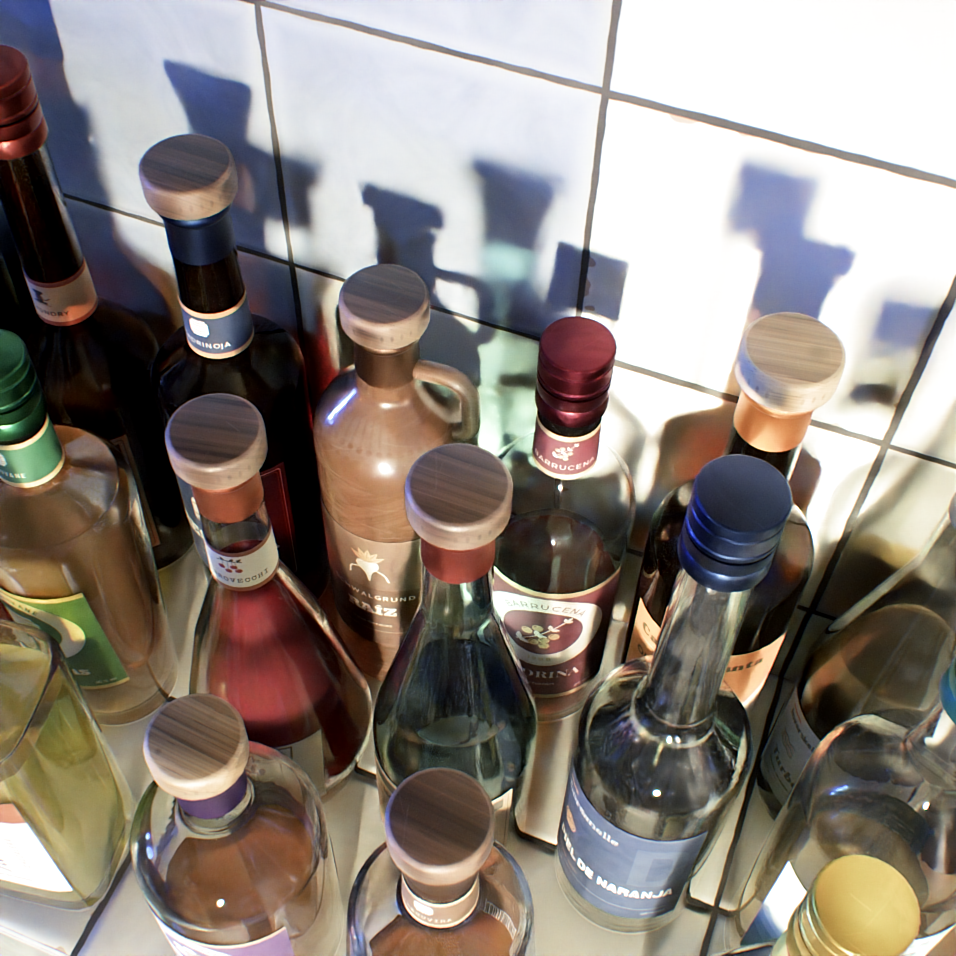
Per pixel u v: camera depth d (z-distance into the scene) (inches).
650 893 24.71
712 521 16.53
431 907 19.28
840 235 20.31
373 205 23.70
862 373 22.35
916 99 18.06
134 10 22.25
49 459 22.91
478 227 23.13
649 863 23.42
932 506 24.25
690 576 17.70
